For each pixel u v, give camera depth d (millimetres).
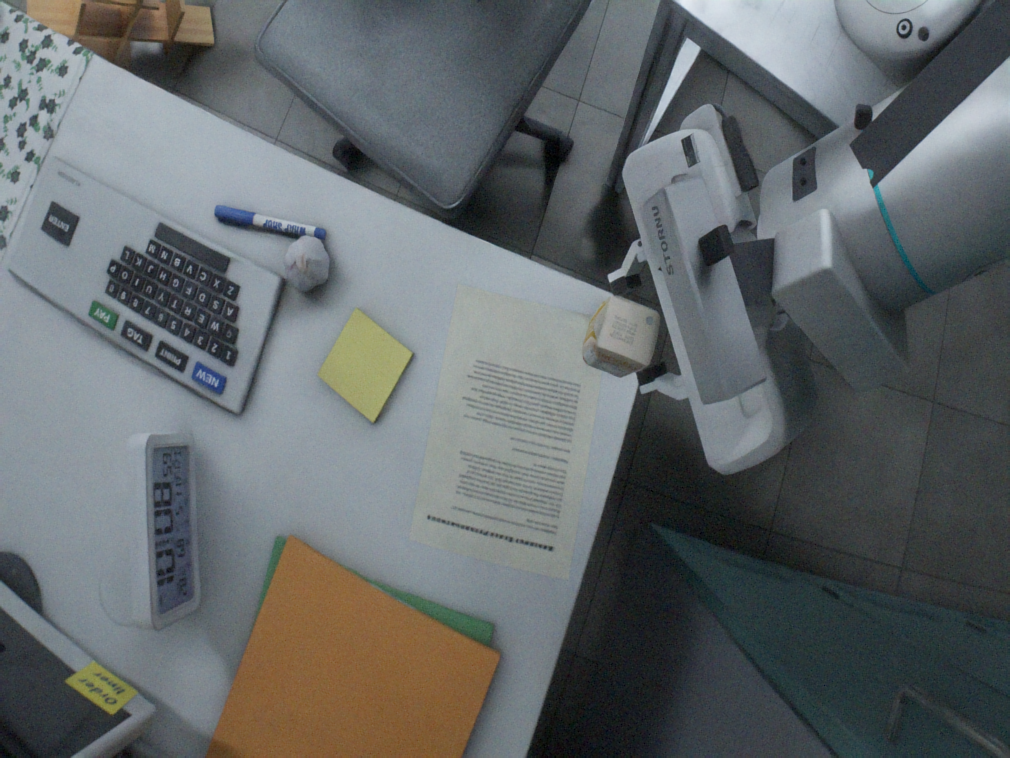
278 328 683
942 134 294
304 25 1120
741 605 690
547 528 619
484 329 688
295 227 710
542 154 1526
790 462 1293
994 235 282
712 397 289
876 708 416
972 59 293
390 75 1083
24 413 635
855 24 358
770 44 779
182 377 649
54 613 560
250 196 733
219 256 692
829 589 957
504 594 596
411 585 597
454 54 1091
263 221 711
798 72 767
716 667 612
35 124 757
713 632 661
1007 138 270
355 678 549
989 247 286
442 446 646
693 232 306
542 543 614
